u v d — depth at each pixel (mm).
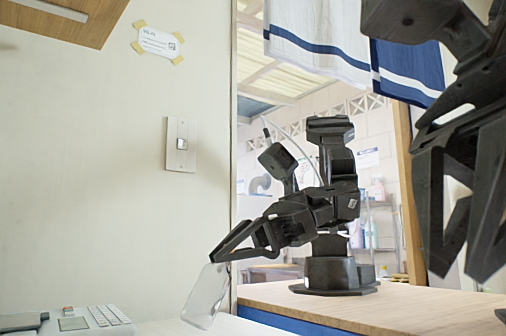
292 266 3334
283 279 2927
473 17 215
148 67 809
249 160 4442
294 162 507
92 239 682
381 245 2825
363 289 872
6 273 598
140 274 720
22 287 607
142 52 805
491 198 171
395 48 1319
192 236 797
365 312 648
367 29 237
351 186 532
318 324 641
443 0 204
